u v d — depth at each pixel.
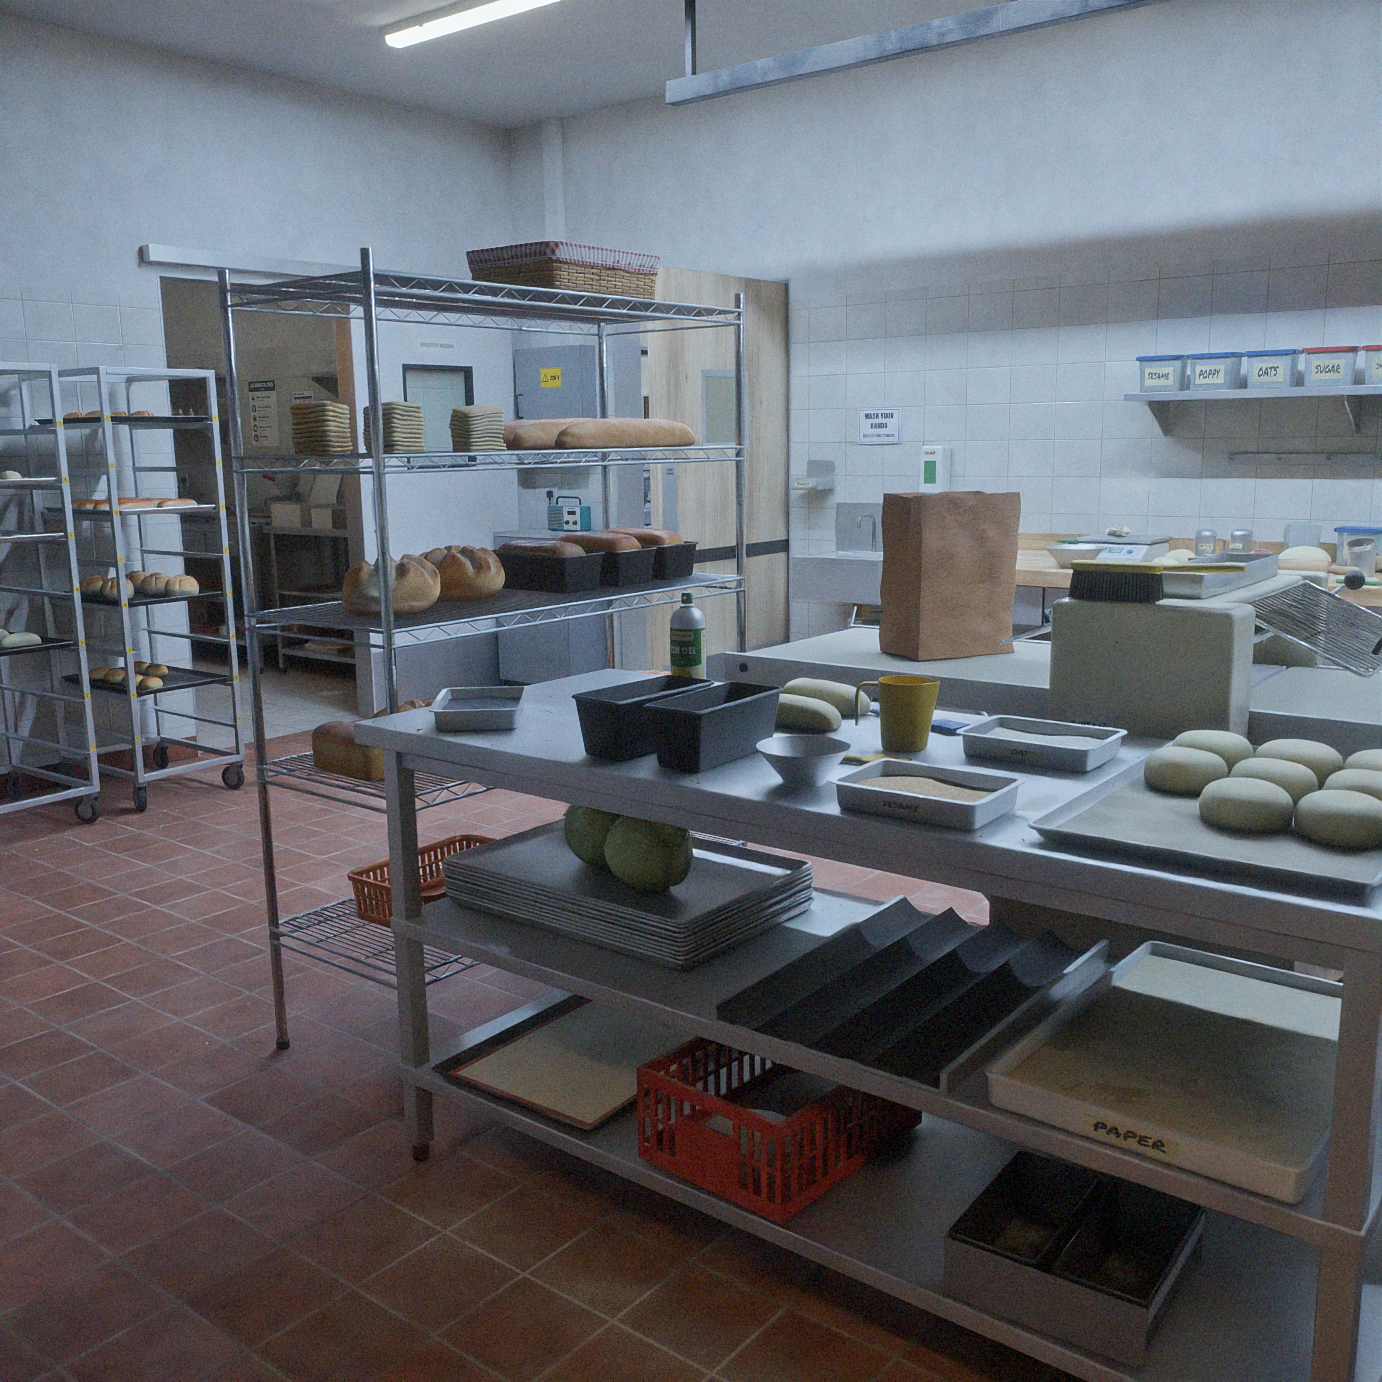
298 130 6.077
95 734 5.268
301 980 3.493
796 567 5.894
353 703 7.189
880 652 3.005
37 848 4.679
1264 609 2.532
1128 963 2.135
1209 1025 1.940
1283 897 1.455
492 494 7.164
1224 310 4.963
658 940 2.247
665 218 6.506
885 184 5.745
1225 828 1.691
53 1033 3.201
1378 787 1.710
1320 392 4.564
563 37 5.458
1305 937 1.436
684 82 4.960
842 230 5.910
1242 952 2.295
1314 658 2.744
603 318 3.544
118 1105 2.847
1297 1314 1.810
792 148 6.003
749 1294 2.187
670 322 5.534
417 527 6.788
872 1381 1.981
